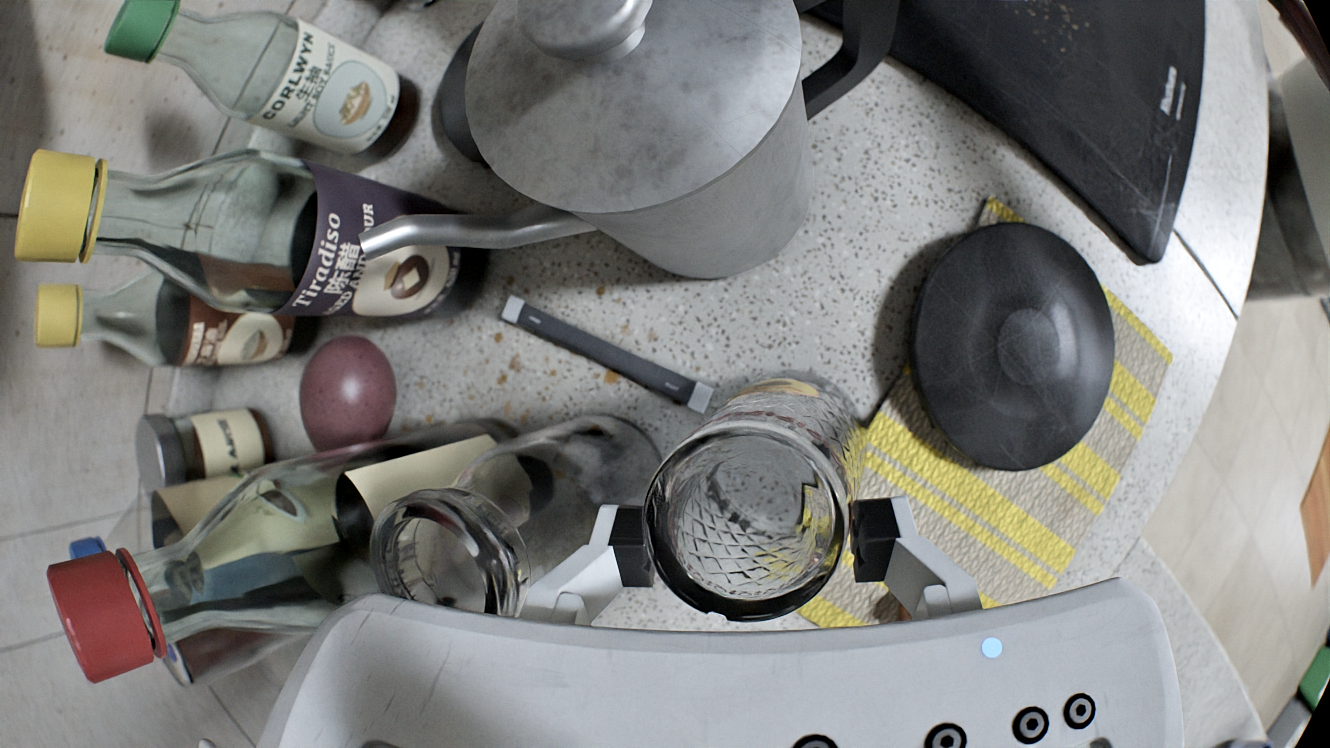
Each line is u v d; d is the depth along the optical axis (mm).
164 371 330
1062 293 177
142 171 226
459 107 268
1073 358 176
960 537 208
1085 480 186
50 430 223
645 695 87
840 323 228
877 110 215
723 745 75
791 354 235
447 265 242
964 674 74
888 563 123
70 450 250
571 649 98
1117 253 178
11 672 123
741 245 188
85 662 57
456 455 217
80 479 268
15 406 180
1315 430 449
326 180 171
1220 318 151
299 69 196
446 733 81
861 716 74
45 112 125
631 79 114
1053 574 191
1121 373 178
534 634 102
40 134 129
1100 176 172
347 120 244
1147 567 171
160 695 280
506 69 127
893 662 82
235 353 262
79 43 122
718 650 93
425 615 108
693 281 247
